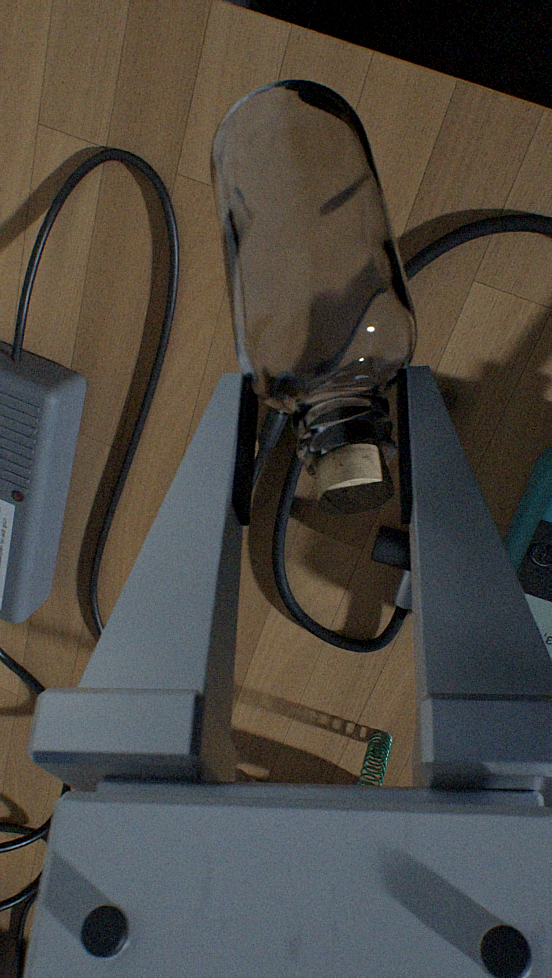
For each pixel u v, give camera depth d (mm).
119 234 450
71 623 590
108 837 110
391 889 103
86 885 107
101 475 525
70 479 534
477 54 1077
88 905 106
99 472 524
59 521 533
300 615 517
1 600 533
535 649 127
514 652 127
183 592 140
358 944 100
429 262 403
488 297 407
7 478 487
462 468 150
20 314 461
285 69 390
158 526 150
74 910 106
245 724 582
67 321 484
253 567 521
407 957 99
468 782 119
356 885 103
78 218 453
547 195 380
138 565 145
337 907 102
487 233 388
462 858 104
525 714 117
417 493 148
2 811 712
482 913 100
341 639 518
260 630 541
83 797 114
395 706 536
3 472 484
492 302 408
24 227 465
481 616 131
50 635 601
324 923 102
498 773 114
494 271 401
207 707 126
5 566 518
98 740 122
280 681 555
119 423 504
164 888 106
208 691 132
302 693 554
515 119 370
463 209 393
